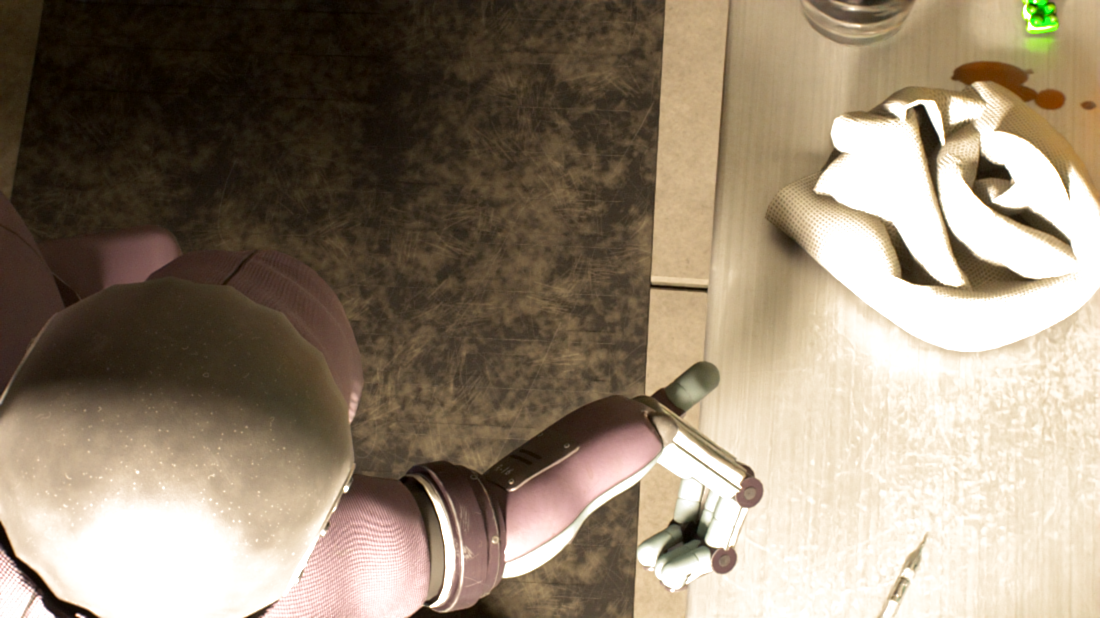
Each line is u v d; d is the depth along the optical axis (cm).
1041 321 125.7
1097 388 126.6
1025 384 126.8
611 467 107.2
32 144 239.1
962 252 129.0
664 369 227.4
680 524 114.9
